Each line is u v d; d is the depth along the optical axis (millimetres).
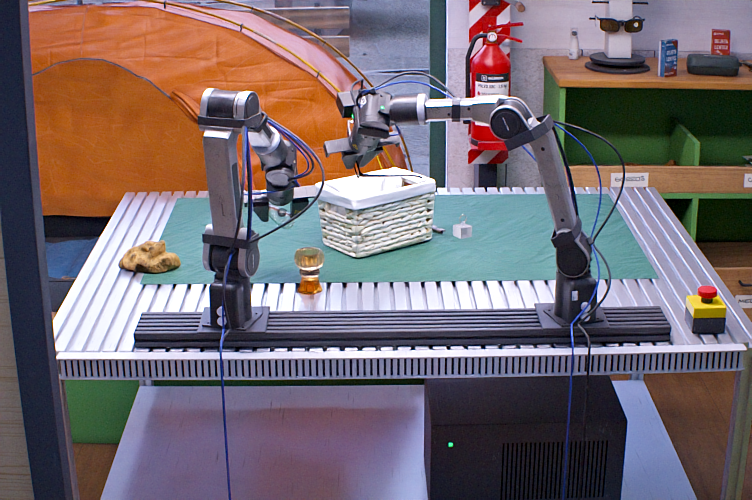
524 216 3208
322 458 3189
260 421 3381
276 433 3317
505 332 2460
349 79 4170
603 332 2462
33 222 1393
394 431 3323
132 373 2439
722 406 3931
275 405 3471
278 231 3115
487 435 2835
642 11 4264
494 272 2837
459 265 2881
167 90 3746
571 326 2423
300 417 3403
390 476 3100
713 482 3485
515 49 4311
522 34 4294
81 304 2681
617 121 4369
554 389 2985
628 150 4403
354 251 2924
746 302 4192
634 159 4413
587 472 2869
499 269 2854
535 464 2861
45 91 4139
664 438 3252
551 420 2836
